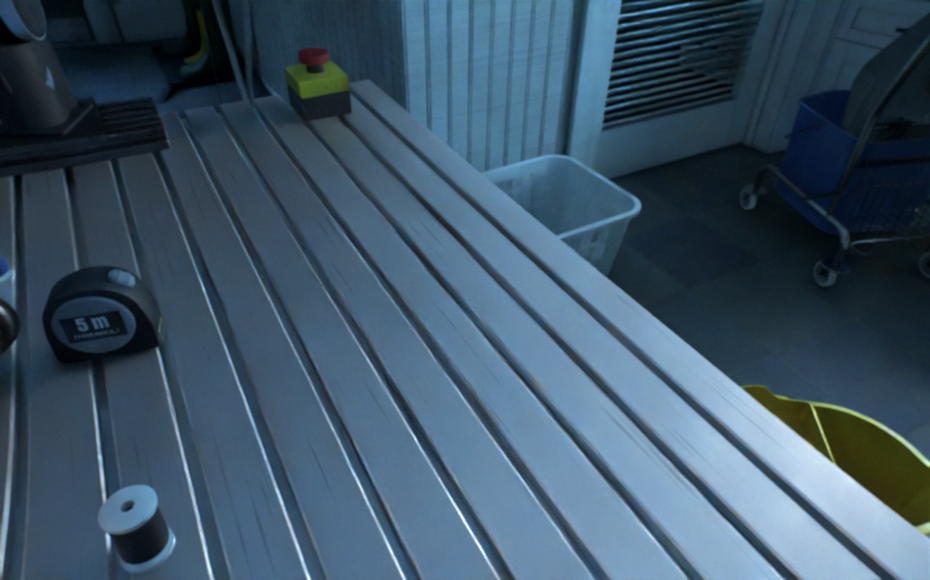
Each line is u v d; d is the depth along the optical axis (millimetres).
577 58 1923
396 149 816
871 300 1864
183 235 655
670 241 2102
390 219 693
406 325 545
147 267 631
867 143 1740
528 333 538
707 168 2511
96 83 3170
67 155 764
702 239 2112
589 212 1947
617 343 529
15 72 717
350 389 487
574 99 1989
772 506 411
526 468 436
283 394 483
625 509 408
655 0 2082
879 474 1194
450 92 1777
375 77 1863
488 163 1973
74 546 389
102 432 470
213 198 714
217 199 712
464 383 496
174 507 408
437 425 460
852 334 1748
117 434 453
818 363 1658
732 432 458
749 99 2556
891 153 1767
